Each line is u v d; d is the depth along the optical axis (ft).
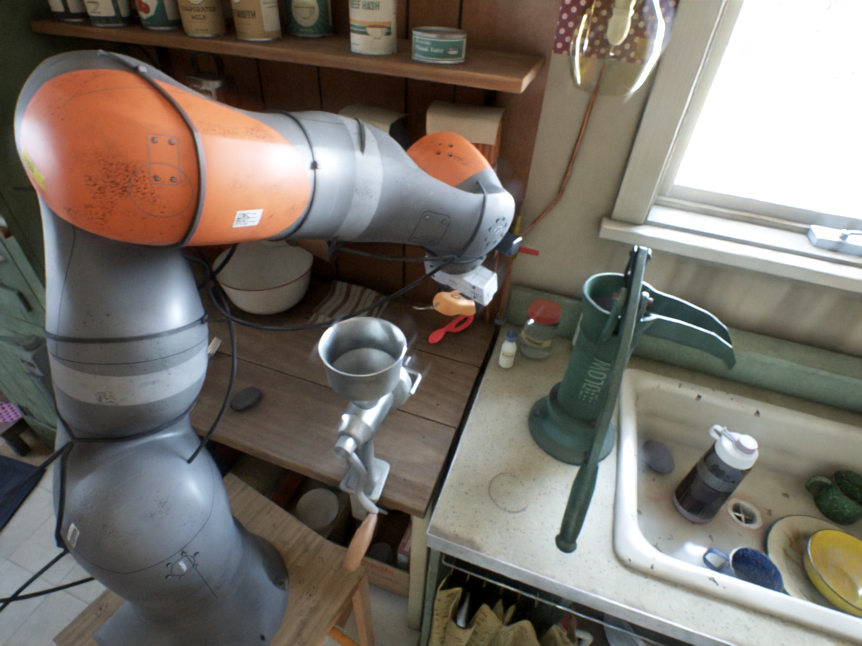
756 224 3.045
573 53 2.589
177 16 2.718
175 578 1.616
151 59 3.379
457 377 3.382
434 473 2.755
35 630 4.339
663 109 2.560
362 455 2.395
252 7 2.406
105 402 1.318
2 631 4.310
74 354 1.254
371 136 1.562
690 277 3.132
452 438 2.964
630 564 2.309
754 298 3.066
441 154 1.912
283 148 1.217
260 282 4.075
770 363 3.006
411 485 2.685
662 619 2.132
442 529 2.425
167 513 1.581
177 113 0.995
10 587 4.613
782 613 2.142
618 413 3.107
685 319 2.352
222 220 1.117
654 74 2.517
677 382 3.305
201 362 1.513
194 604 1.876
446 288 2.748
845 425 3.063
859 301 2.845
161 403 1.407
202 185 1.017
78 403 1.321
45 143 0.923
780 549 2.841
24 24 2.858
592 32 2.499
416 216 1.697
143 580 1.551
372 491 2.602
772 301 3.036
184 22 2.535
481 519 2.479
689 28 2.307
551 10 2.502
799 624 2.134
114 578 1.531
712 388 3.334
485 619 2.619
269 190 1.189
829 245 2.806
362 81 3.092
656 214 3.073
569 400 2.680
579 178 2.993
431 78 2.228
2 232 3.042
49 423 5.297
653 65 2.494
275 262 4.106
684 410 3.328
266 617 2.382
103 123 0.908
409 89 3.020
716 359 3.342
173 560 1.585
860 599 2.642
